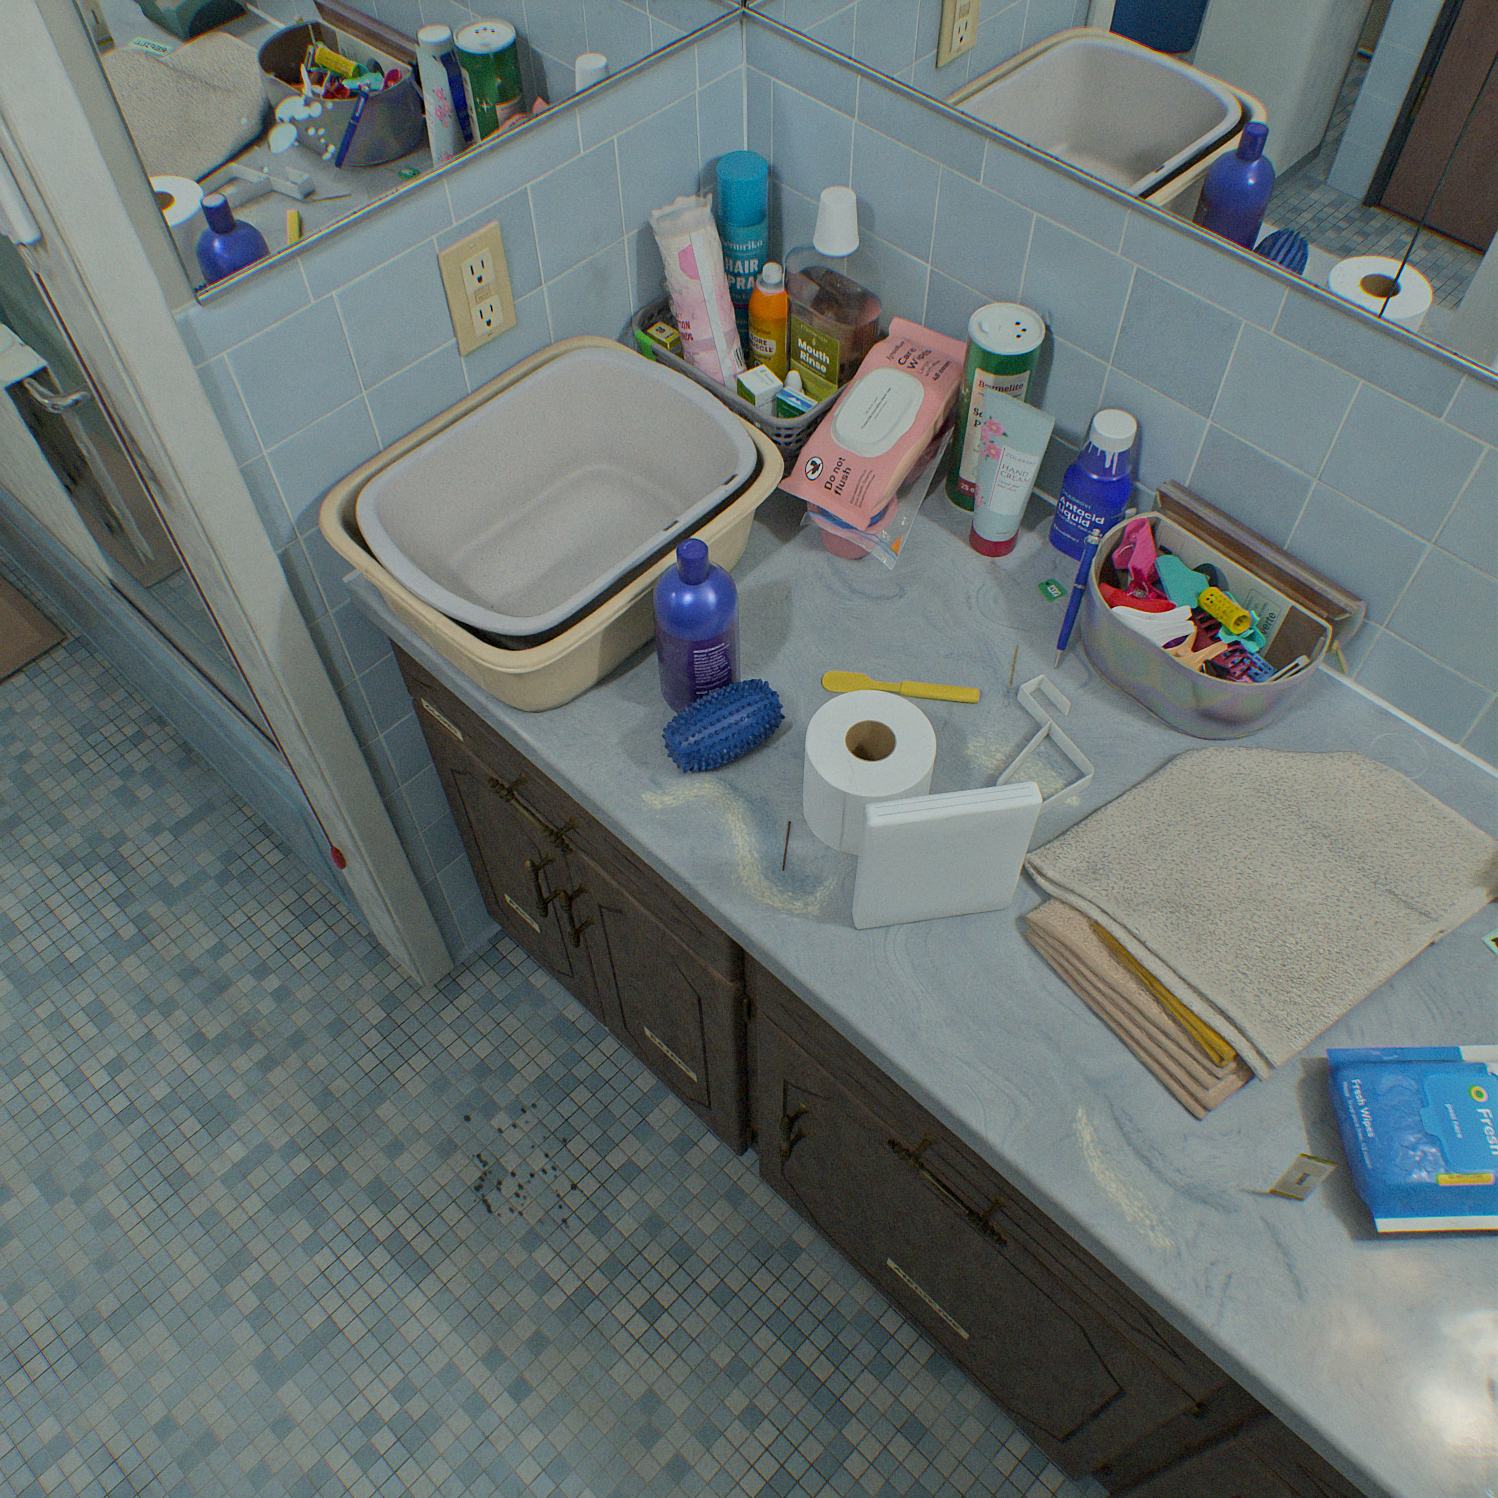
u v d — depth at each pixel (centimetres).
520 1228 178.8
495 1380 168.3
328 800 157.8
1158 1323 104.2
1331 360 109.4
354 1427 165.4
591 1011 183.0
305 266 112.4
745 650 131.8
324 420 123.4
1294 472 118.7
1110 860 115.5
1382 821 118.6
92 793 218.4
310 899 207.1
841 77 128.3
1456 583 113.8
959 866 107.5
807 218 143.6
